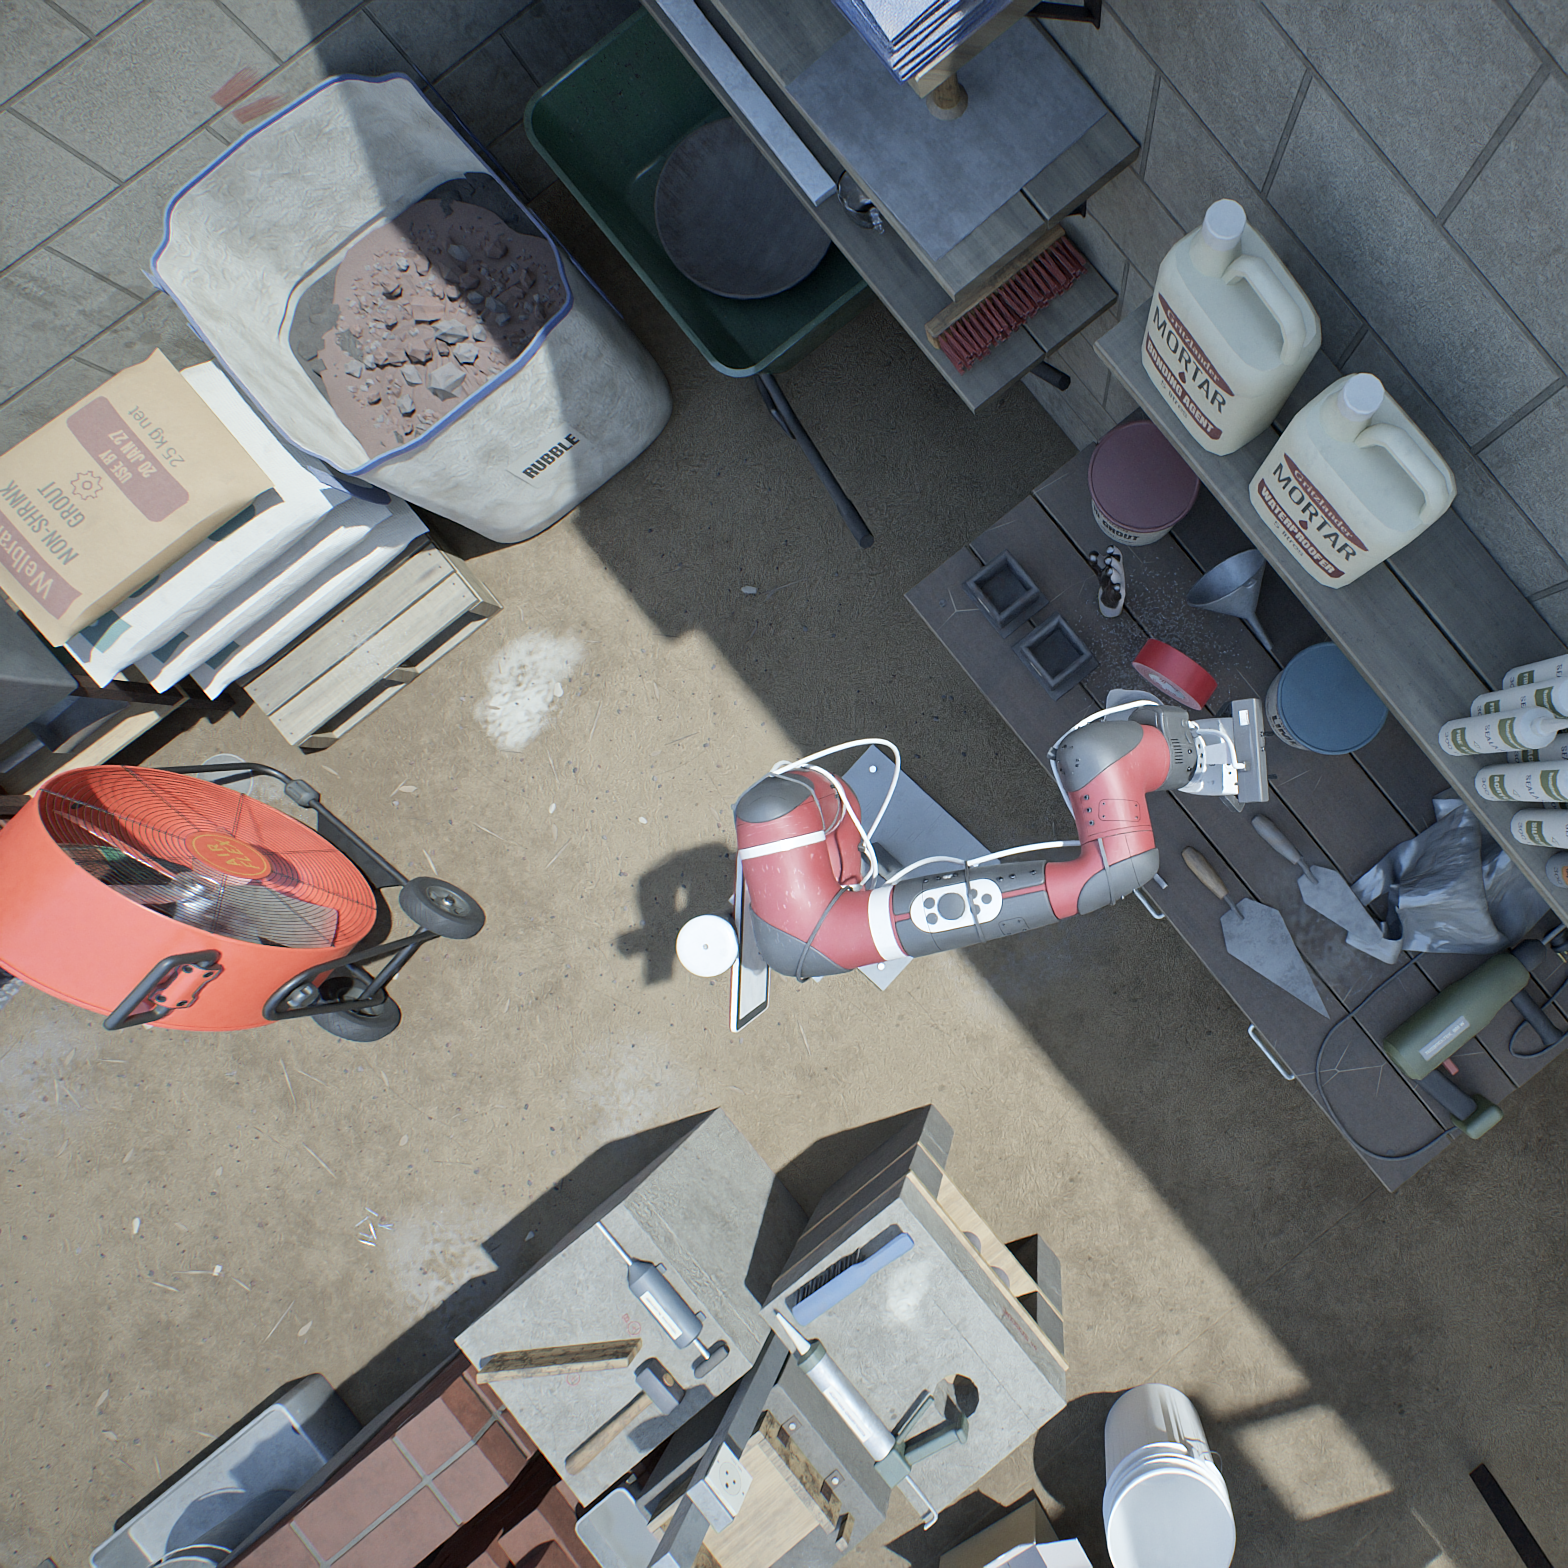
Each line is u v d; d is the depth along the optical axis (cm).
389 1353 261.0
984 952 263.6
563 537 265.3
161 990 195.2
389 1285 261.3
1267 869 178.5
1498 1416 261.8
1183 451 130.1
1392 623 129.2
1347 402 99.5
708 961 127.4
